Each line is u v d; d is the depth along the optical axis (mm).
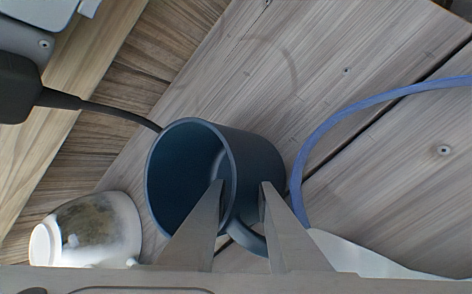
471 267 151
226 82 267
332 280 55
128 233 301
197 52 295
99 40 219
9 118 146
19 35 141
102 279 52
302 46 224
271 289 51
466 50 162
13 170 270
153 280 52
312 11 222
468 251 152
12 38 140
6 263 498
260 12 252
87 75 237
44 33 149
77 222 275
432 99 169
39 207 428
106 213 296
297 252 91
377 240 178
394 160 177
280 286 52
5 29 136
